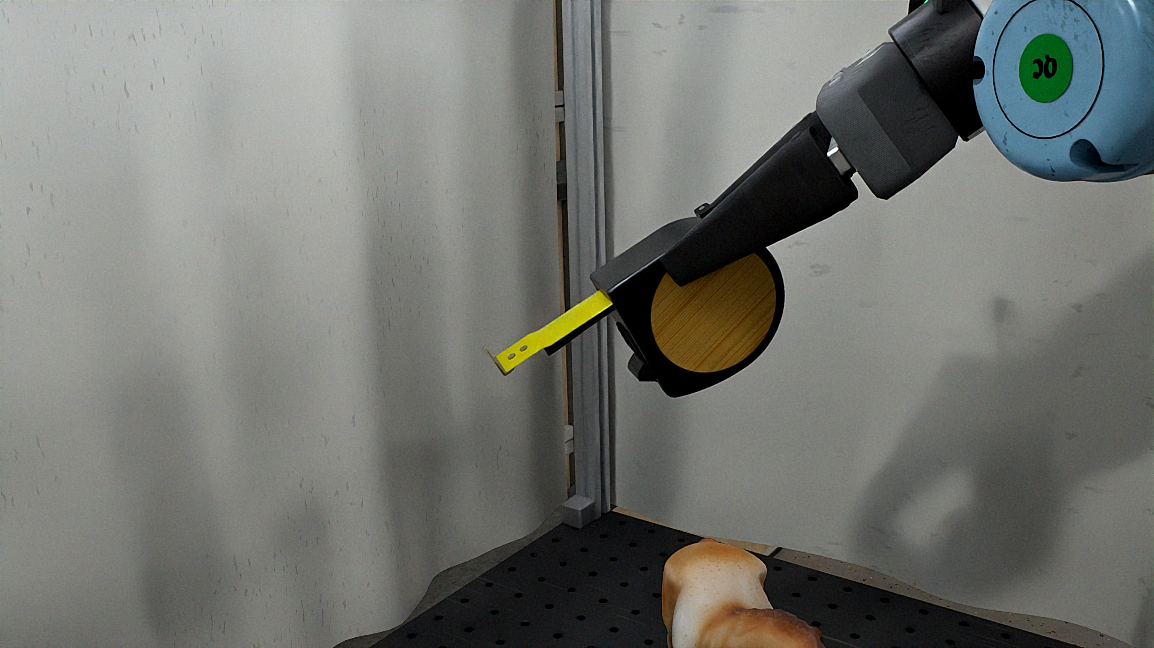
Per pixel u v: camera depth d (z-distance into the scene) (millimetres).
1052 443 688
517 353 472
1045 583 717
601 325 836
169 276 572
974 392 701
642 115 794
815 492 796
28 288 501
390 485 707
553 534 850
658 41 771
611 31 793
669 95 774
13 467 511
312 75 616
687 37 753
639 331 471
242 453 620
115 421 545
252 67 596
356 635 722
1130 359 653
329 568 698
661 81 776
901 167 407
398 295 710
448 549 801
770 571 789
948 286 700
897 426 749
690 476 835
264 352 628
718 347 485
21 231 494
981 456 709
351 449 685
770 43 720
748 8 721
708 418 814
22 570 524
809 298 756
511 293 792
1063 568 710
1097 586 701
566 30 772
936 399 722
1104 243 643
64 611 542
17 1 480
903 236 714
